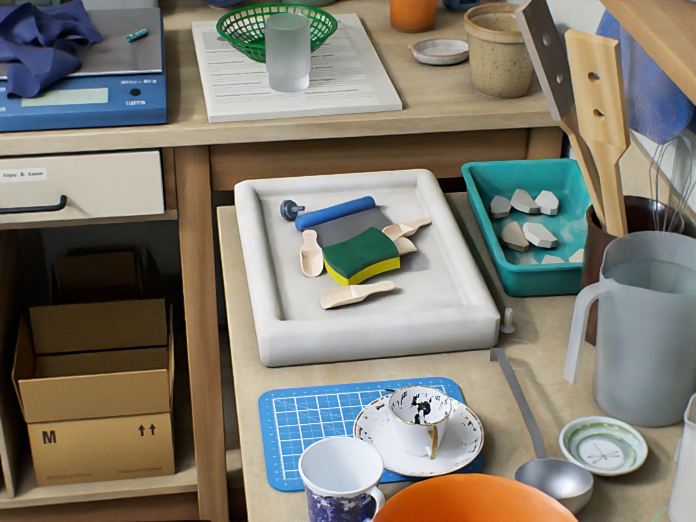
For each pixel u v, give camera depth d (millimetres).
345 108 1877
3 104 1810
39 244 2669
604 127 1335
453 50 2091
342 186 1797
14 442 2304
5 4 2276
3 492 2281
